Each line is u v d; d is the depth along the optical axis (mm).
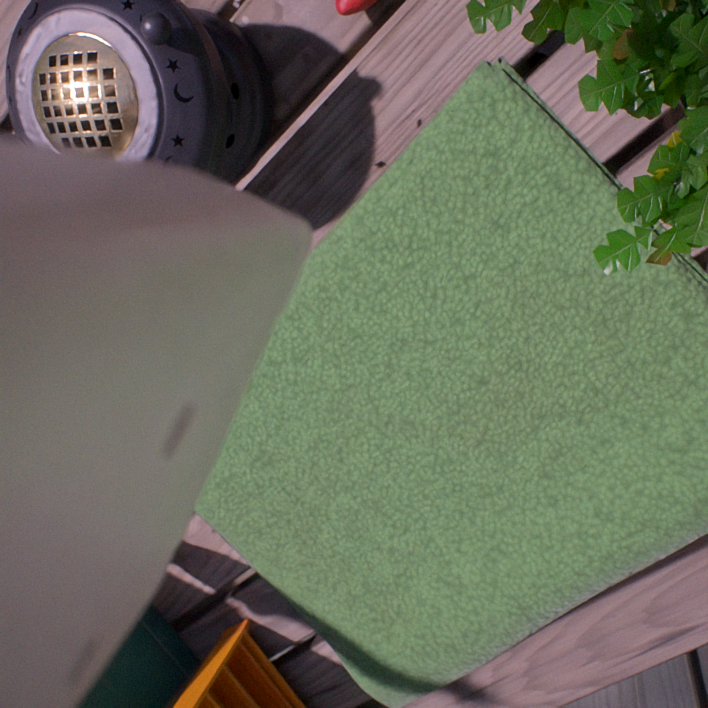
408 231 395
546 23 261
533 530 428
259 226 66
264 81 387
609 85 252
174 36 307
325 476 466
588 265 373
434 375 420
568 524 415
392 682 490
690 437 379
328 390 444
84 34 309
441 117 371
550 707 481
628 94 259
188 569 537
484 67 357
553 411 406
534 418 410
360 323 422
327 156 399
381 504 461
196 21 322
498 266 387
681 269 360
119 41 304
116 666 507
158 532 69
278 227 74
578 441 407
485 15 259
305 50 383
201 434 68
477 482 435
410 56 368
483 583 444
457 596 454
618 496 399
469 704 501
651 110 264
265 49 389
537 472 421
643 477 392
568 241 372
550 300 385
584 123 355
